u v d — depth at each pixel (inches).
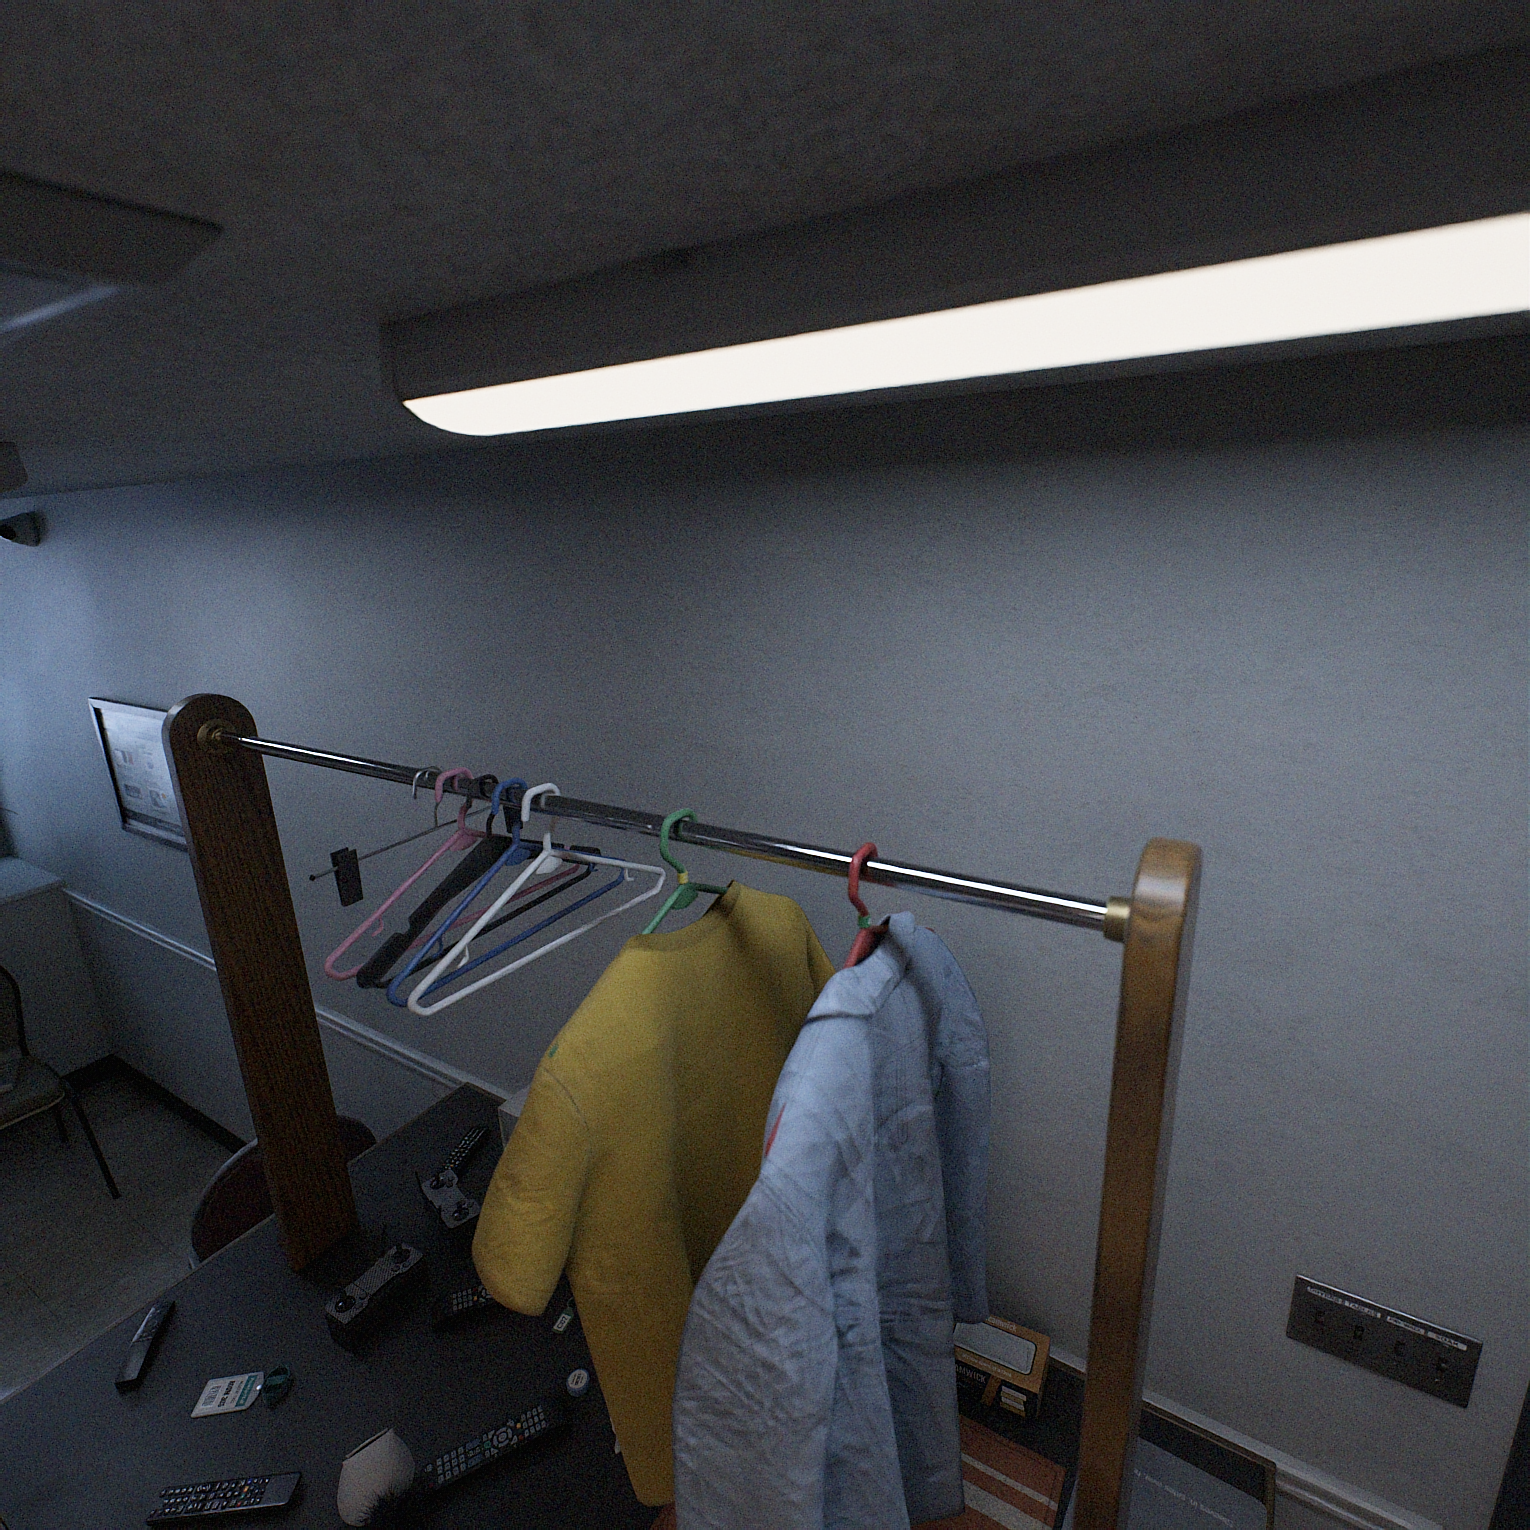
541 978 77.34
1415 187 12.53
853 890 30.41
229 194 15.42
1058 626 45.38
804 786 56.66
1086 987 49.66
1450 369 34.66
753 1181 42.62
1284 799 41.75
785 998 42.94
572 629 64.32
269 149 13.69
